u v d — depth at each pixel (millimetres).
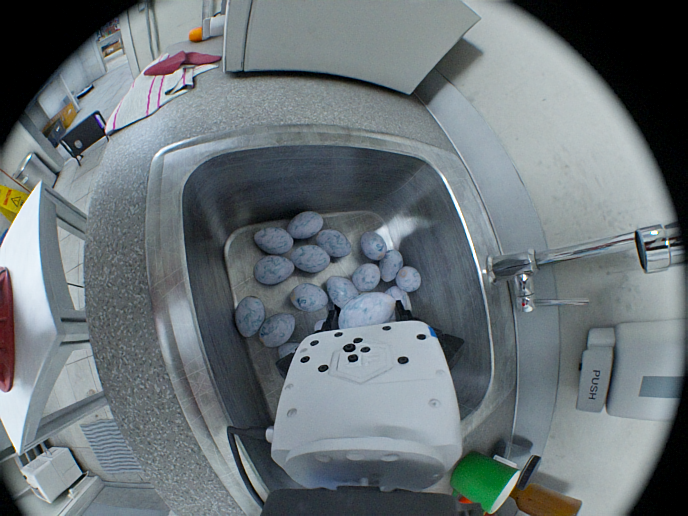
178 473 125
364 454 58
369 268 315
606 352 78
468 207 250
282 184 242
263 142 163
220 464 136
